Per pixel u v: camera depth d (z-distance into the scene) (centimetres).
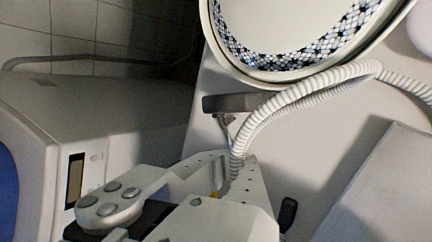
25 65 92.4
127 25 114.8
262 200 10.1
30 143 53.3
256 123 12.6
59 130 55.9
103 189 9.7
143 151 68.6
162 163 77.9
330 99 18.2
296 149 20.0
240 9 14.7
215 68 23.8
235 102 16.2
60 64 100.0
